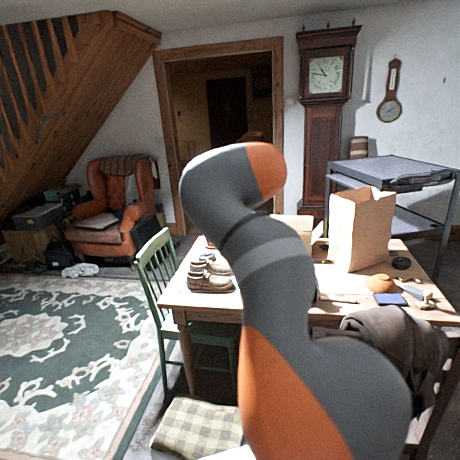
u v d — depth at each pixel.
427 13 2.574
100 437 1.559
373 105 2.922
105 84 2.847
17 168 2.947
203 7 2.315
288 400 0.366
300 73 2.702
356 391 0.366
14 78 3.500
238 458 0.708
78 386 1.860
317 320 1.288
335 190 3.100
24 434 1.603
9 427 1.646
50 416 1.687
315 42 2.579
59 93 2.568
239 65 6.404
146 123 3.418
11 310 2.645
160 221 3.732
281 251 0.474
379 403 0.364
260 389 0.385
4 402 1.792
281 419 0.360
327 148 2.955
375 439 0.351
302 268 0.468
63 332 2.332
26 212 3.335
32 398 1.804
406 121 2.922
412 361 0.741
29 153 2.855
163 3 2.156
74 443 1.540
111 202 3.542
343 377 0.376
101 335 2.273
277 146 3.229
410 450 1.040
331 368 0.385
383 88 2.850
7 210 3.259
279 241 0.483
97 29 2.311
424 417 0.968
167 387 1.826
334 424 0.349
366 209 1.356
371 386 0.372
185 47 3.016
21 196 3.268
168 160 3.520
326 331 0.834
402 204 3.237
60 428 1.619
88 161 3.744
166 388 1.820
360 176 2.006
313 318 1.223
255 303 0.455
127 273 3.130
